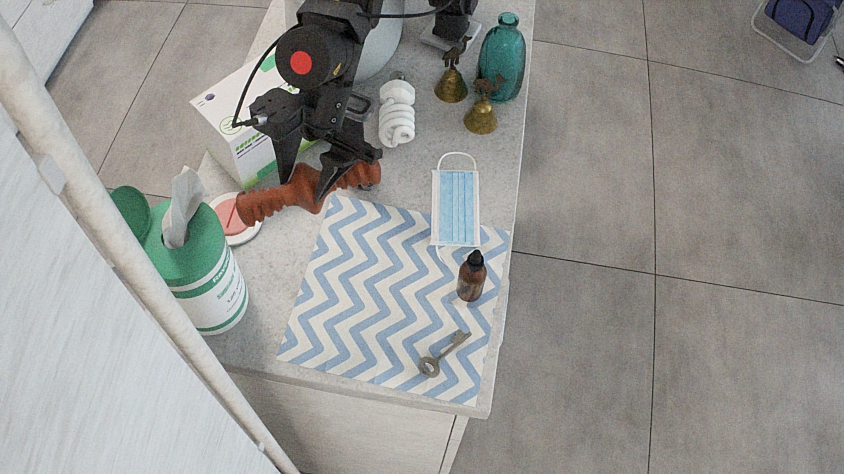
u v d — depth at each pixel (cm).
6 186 28.3
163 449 51.9
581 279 199.5
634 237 206.4
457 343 93.9
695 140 225.6
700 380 183.0
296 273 100.1
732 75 241.9
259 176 107.3
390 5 110.0
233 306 92.0
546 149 223.1
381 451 123.3
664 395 181.2
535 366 186.4
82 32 256.5
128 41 252.3
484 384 91.6
